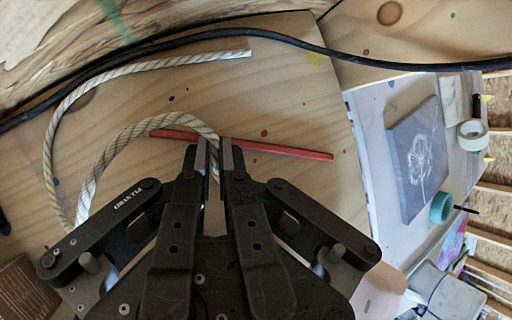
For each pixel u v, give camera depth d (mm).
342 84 198
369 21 130
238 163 108
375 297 103
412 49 110
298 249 86
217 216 151
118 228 60
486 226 1486
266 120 153
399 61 125
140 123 76
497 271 1342
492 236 1384
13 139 92
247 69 144
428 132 385
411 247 454
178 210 64
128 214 64
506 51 56
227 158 104
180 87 131
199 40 126
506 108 1045
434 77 407
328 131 172
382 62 124
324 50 146
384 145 358
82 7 59
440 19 81
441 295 475
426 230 472
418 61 111
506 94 1006
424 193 407
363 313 111
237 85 143
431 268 574
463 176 536
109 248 58
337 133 175
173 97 130
